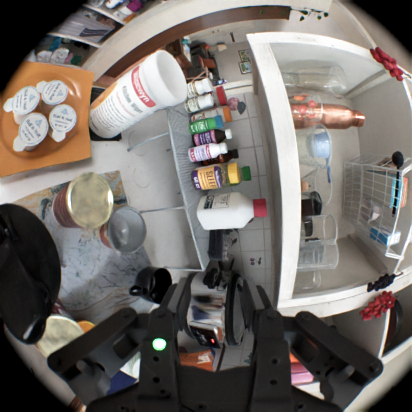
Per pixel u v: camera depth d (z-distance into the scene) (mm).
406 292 233
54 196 139
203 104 309
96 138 210
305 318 52
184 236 571
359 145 365
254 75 283
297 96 183
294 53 167
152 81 137
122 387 116
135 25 284
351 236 471
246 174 395
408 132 110
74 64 322
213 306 400
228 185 420
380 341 137
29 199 90
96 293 192
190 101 305
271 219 570
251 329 69
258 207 349
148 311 315
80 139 160
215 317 383
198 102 303
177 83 181
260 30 1795
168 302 75
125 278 275
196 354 338
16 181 62
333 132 388
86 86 134
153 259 383
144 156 376
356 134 356
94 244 215
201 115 342
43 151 100
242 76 2908
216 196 387
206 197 397
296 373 200
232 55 2661
